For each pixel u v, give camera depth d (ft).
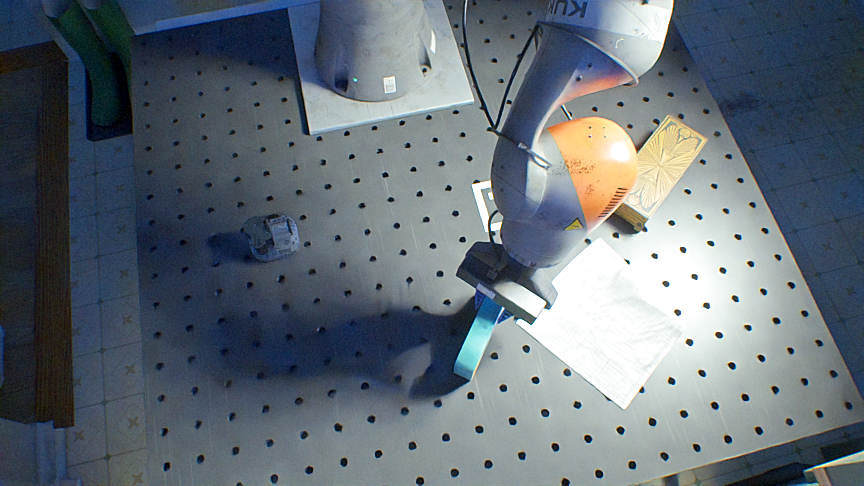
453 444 2.994
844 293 6.068
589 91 2.262
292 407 3.061
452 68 3.868
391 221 3.478
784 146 6.764
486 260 2.902
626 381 3.116
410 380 3.119
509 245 2.662
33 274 6.114
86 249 6.225
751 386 3.111
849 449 5.073
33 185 6.525
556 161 2.308
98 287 6.060
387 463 2.957
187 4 6.935
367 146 3.678
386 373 3.132
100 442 5.464
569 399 3.083
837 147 6.764
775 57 7.272
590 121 2.399
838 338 5.881
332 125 3.692
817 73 7.181
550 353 3.178
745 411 3.060
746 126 6.867
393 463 2.957
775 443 2.997
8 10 7.534
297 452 2.975
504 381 3.119
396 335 3.213
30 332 5.870
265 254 3.336
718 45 7.337
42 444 5.197
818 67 7.218
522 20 4.081
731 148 3.686
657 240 3.438
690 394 3.094
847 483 2.506
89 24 6.373
